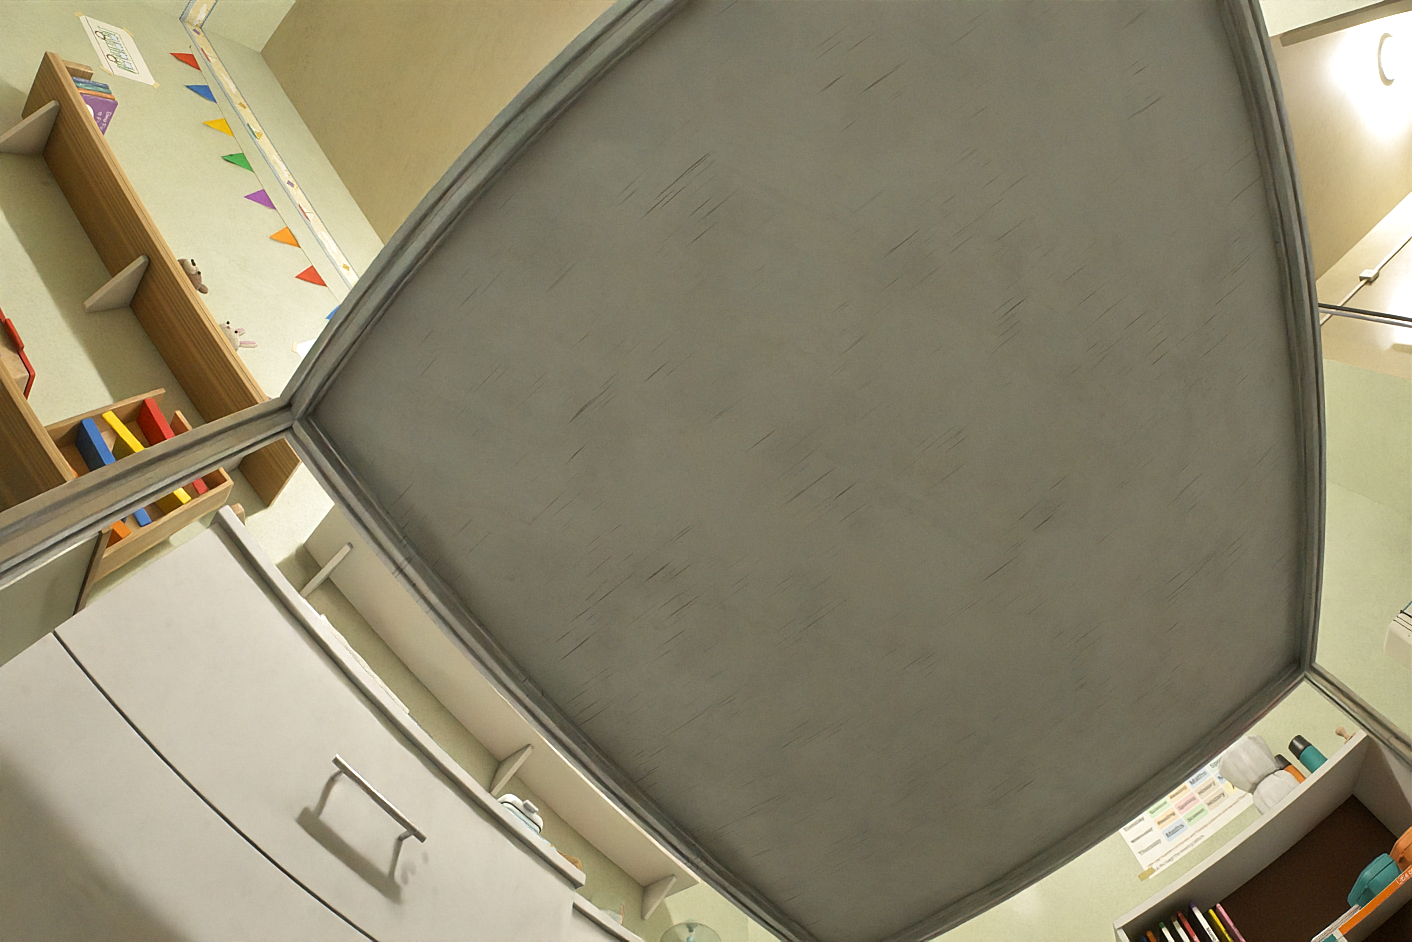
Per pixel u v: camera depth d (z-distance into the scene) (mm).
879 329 522
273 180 1627
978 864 886
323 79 1915
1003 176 461
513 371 531
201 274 1165
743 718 712
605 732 719
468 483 577
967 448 571
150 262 879
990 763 771
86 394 755
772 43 419
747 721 714
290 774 519
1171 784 794
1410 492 1185
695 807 783
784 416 556
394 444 557
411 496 581
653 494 586
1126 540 622
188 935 332
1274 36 1753
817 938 963
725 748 733
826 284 505
